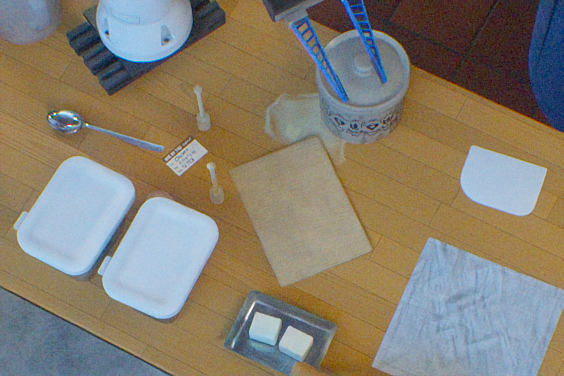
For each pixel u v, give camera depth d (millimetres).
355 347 1911
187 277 1841
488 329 1912
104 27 2029
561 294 1927
